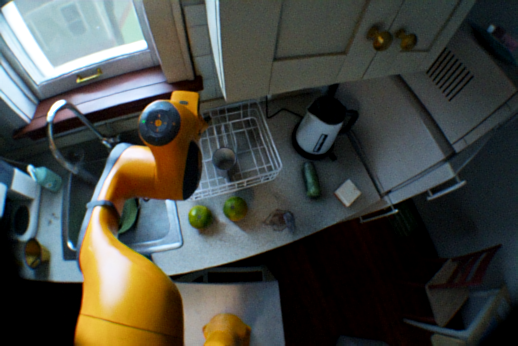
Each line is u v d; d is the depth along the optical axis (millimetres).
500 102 310
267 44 224
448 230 1097
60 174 536
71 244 416
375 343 784
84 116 486
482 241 806
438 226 1193
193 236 550
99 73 560
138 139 704
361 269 1253
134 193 276
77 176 588
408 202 1489
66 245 399
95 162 616
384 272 1238
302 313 1034
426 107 541
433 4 253
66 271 347
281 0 182
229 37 198
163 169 275
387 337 894
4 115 323
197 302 536
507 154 688
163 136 260
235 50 215
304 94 966
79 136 609
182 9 460
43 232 385
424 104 546
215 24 202
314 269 1240
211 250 535
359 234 1424
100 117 595
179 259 498
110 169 253
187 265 492
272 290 608
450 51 418
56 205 464
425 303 1046
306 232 610
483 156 845
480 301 688
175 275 1070
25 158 507
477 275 551
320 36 250
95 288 97
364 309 1056
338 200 688
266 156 754
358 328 962
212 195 617
